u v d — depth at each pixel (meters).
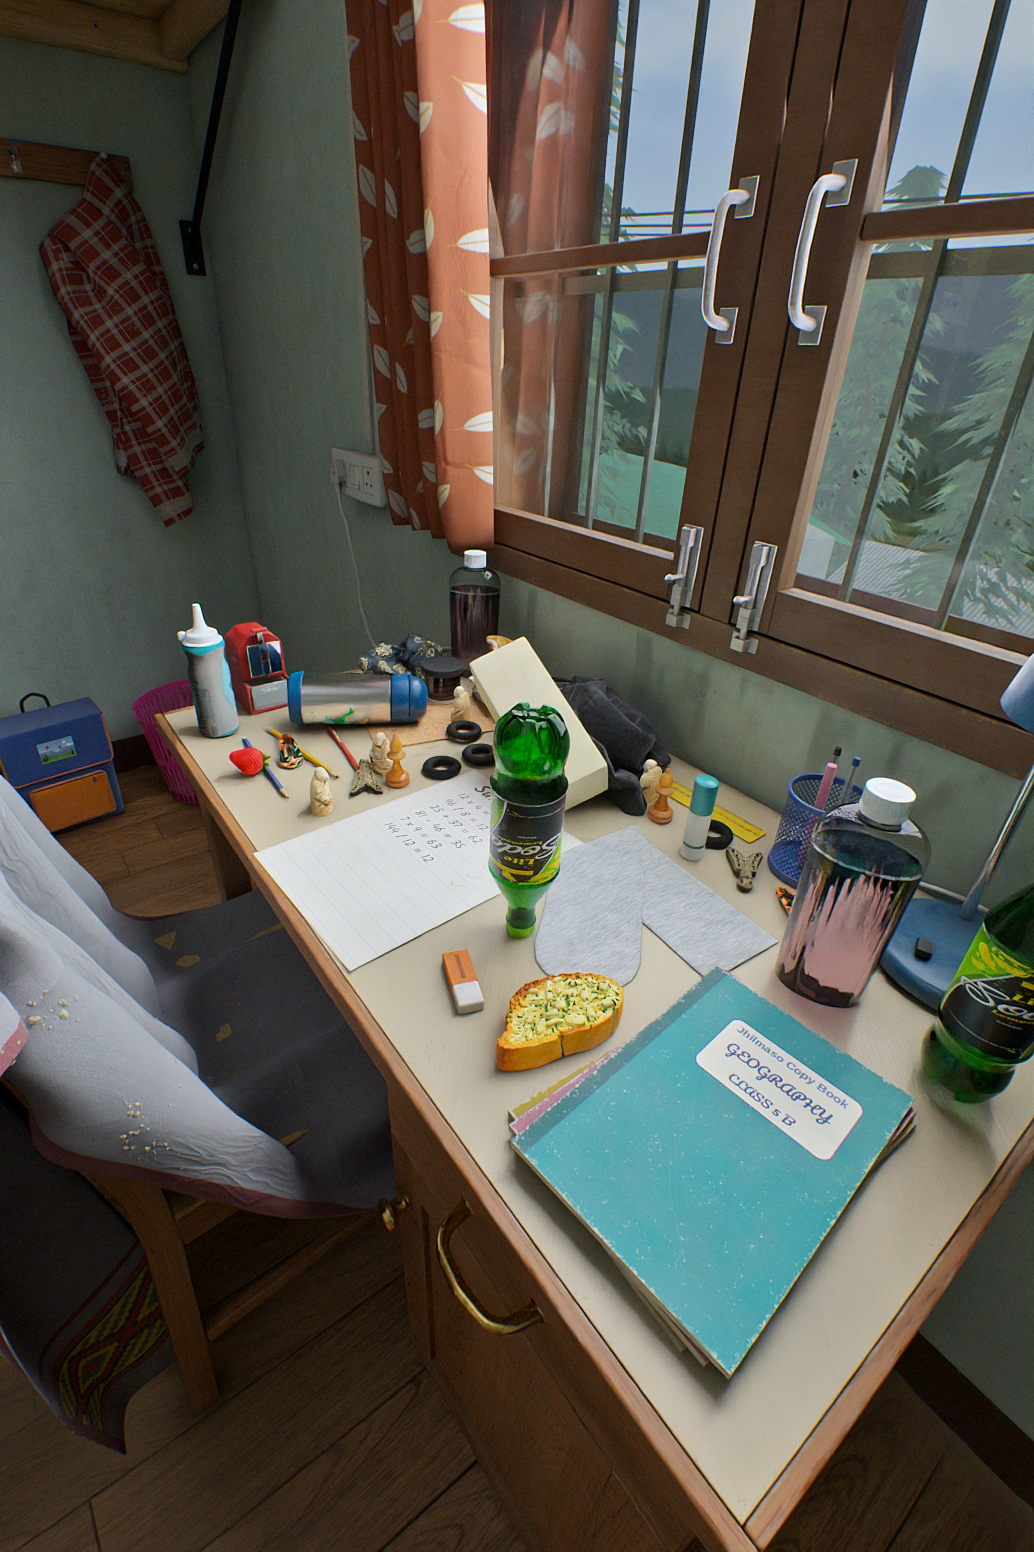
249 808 0.803
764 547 0.746
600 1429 0.457
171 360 1.714
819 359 0.653
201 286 1.823
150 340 1.654
